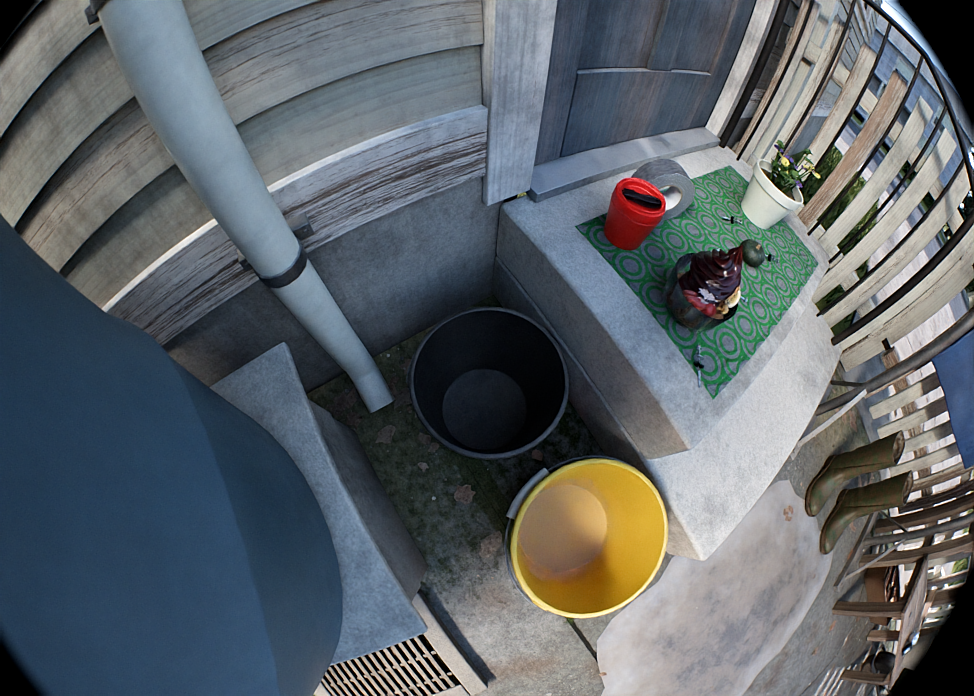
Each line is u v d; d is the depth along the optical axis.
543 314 0.793
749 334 0.568
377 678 0.559
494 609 0.681
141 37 0.093
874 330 0.667
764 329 0.573
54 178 0.154
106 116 0.163
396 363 0.941
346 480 0.541
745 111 0.784
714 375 0.535
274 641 0.158
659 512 0.539
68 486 0.068
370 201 0.511
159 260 0.358
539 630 0.652
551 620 0.662
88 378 0.113
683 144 0.793
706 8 0.403
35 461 0.053
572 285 0.617
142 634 0.065
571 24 0.401
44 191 0.150
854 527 0.612
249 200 0.302
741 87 0.638
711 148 0.848
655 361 0.550
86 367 0.115
